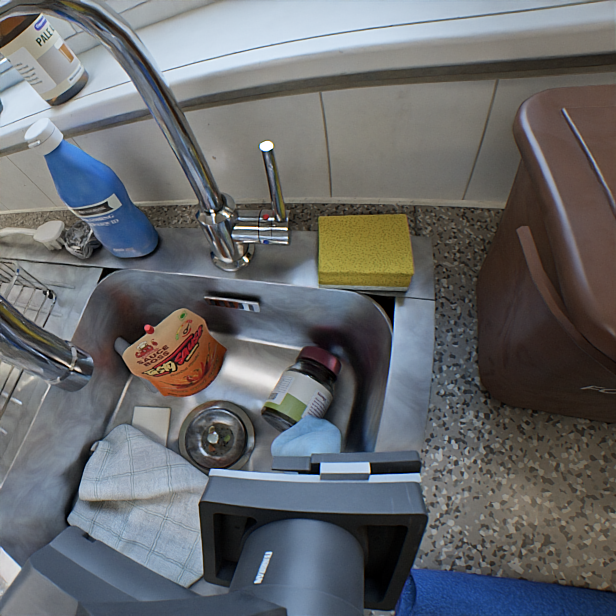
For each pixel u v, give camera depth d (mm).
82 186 364
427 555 109
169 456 417
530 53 72
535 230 80
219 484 131
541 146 67
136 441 453
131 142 397
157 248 438
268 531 101
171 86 275
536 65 81
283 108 251
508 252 109
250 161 328
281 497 107
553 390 70
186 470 389
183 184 420
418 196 226
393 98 176
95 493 421
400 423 171
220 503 120
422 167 201
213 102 296
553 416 85
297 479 113
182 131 240
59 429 449
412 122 179
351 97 201
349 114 215
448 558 97
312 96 224
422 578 95
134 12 365
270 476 122
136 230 408
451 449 133
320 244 263
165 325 357
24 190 636
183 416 454
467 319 162
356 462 99
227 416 417
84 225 514
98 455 470
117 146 416
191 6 323
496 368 114
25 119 443
